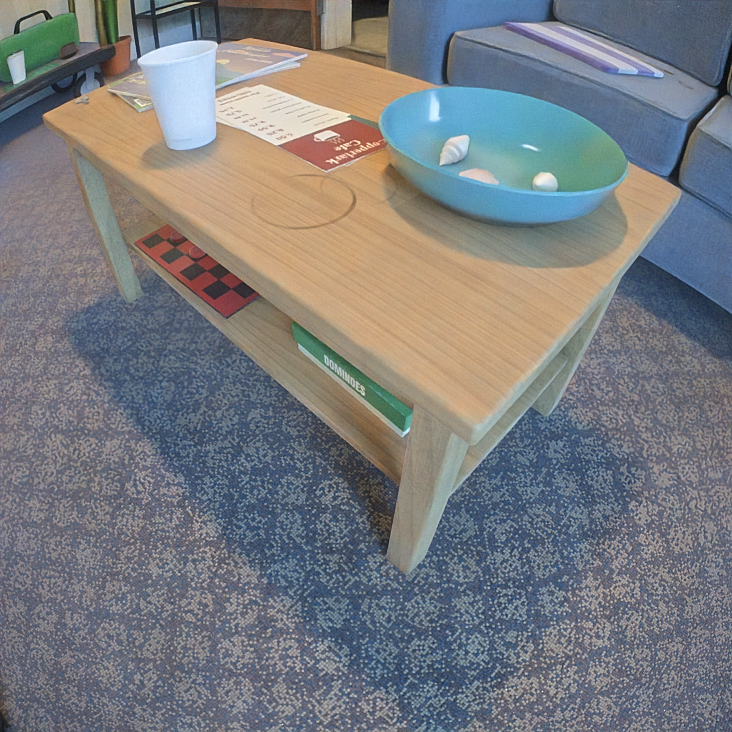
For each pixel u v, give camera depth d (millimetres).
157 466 731
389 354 317
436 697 525
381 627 586
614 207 448
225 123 555
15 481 694
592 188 436
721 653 507
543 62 826
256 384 840
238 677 536
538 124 501
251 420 792
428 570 637
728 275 782
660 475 725
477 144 512
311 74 681
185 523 673
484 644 569
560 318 342
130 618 574
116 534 654
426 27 938
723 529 650
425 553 625
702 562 618
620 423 793
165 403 810
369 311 342
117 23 1952
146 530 661
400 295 354
